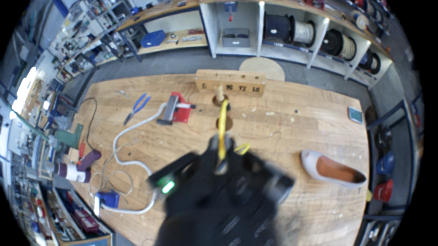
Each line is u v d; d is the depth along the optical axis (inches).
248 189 3.06
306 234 9.23
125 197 15.41
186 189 3.56
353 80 47.28
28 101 67.28
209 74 17.10
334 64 51.57
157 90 21.94
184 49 80.68
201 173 3.87
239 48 66.66
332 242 6.97
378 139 25.78
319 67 54.44
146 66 82.22
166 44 75.17
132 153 18.05
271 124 15.87
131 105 22.01
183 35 75.83
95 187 16.85
